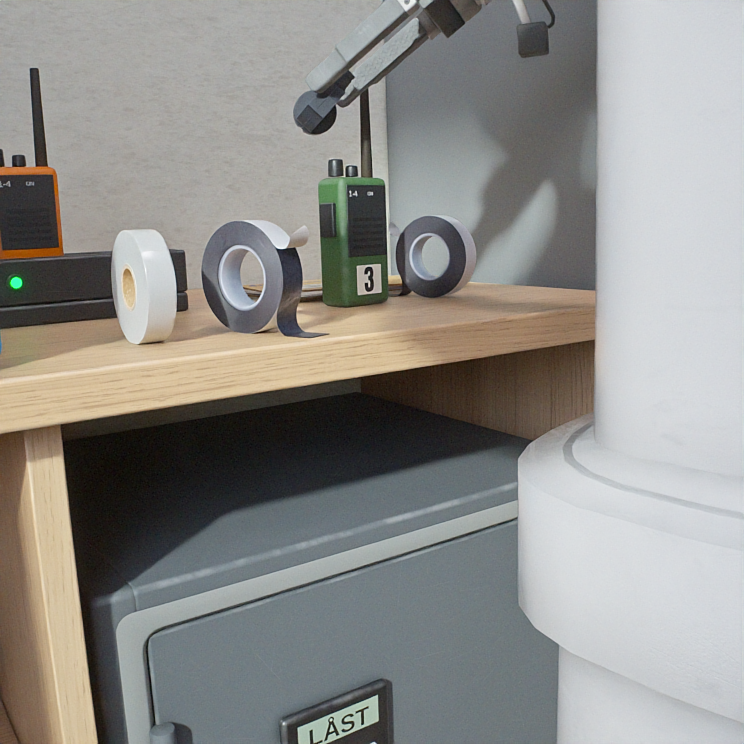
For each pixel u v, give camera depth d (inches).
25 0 33.87
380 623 26.25
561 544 4.91
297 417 39.74
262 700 24.04
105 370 18.22
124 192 37.39
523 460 5.67
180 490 29.25
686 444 4.89
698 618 4.23
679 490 4.67
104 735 21.36
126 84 36.78
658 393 4.99
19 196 26.85
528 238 37.17
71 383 17.82
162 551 23.75
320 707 24.91
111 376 18.31
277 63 40.89
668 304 4.86
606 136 5.17
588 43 32.91
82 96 35.75
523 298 30.25
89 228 36.69
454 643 28.28
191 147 38.93
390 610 26.42
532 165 36.38
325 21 42.12
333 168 28.20
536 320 25.76
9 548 22.67
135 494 28.93
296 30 41.25
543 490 5.04
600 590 4.69
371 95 44.28
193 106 38.72
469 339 24.25
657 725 4.82
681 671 4.34
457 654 28.43
